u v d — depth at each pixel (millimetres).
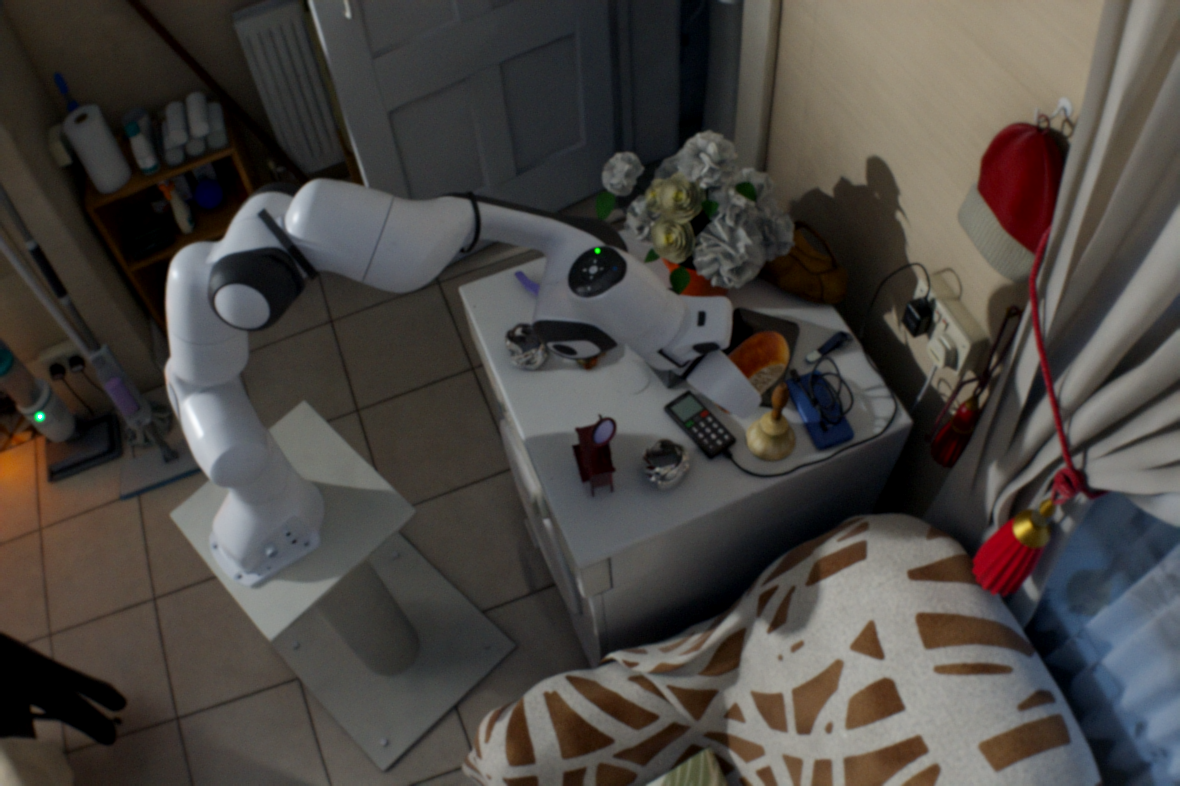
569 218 1158
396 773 2026
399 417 2594
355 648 1980
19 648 1636
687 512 1422
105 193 2301
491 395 2617
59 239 2147
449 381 2653
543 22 2401
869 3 1314
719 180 1417
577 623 2049
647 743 1544
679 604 1725
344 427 2586
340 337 2771
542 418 1535
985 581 1174
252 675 2177
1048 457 1024
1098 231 811
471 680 2139
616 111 2869
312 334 2785
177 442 2563
